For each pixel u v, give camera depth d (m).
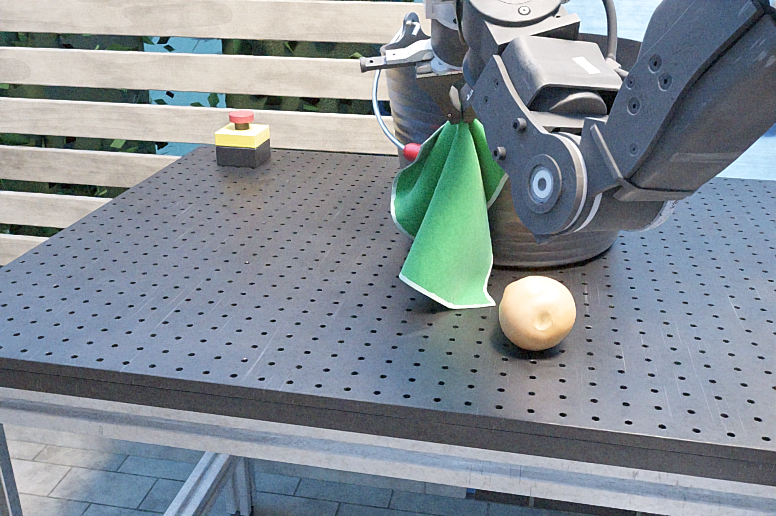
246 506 1.592
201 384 0.657
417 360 0.689
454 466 0.655
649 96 0.387
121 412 0.702
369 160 1.277
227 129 1.241
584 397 0.637
